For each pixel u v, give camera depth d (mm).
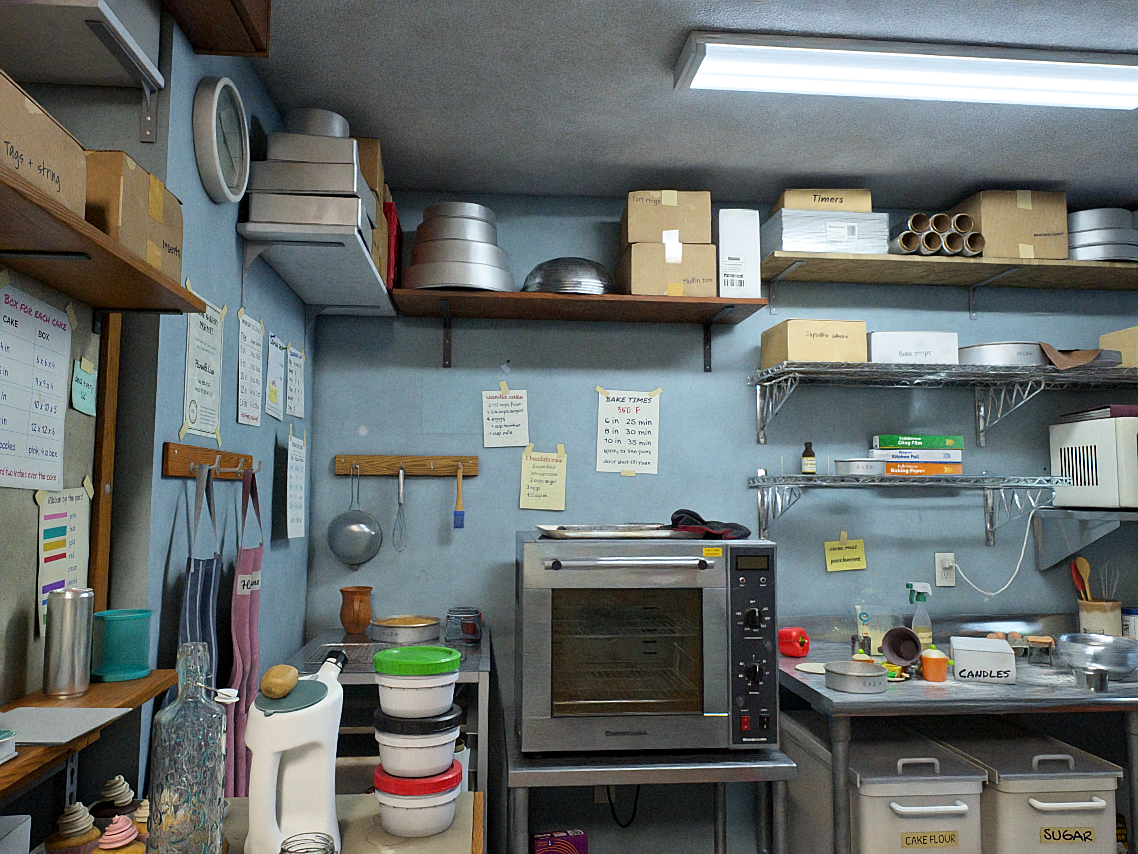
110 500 1412
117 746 1415
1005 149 2508
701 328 2930
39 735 969
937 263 2733
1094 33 1877
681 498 2873
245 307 1986
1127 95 2058
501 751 2749
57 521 1261
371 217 2123
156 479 1475
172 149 1529
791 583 2882
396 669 1250
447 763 1276
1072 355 2738
